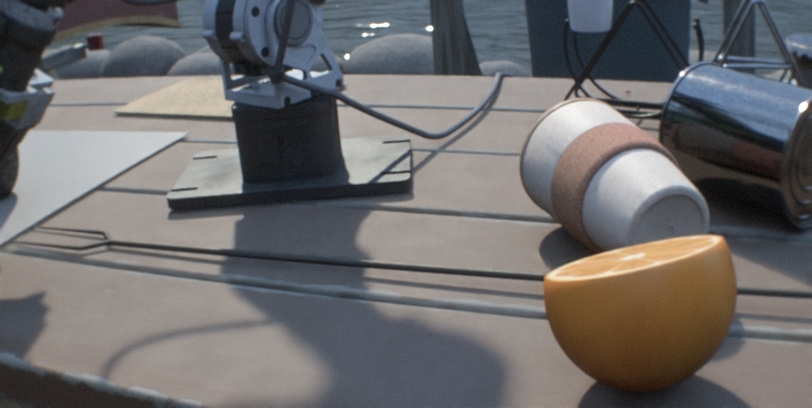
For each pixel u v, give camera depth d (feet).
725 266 1.324
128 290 2.010
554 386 1.518
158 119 3.436
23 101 1.958
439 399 1.515
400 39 13.649
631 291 1.283
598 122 1.917
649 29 7.628
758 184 1.925
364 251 2.109
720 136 1.990
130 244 2.219
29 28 1.833
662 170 1.734
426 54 13.354
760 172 1.905
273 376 1.624
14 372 1.736
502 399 1.497
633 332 1.288
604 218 1.761
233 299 1.930
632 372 1.327
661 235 1.725
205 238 2.262
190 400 1.564
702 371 1.507
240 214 2.398
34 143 3.264
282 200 2.430
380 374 1.605
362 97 3.436
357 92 3.517
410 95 3.404
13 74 1.877
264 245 2.190
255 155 2.454
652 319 1.276
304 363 1.660
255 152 2.451
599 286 1.308
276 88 2.347
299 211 2.382
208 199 2.430
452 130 2.848
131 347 1.758
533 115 3.038
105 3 8.853
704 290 1.284
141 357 1.718
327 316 1.826
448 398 1.515
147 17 9.977
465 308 1.830
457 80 3.568
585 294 1.323
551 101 3.179
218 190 2.455
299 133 2.432
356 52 13.883
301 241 2.194
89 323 1.868
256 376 1.628
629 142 1.811
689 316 1.278
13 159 2.634
